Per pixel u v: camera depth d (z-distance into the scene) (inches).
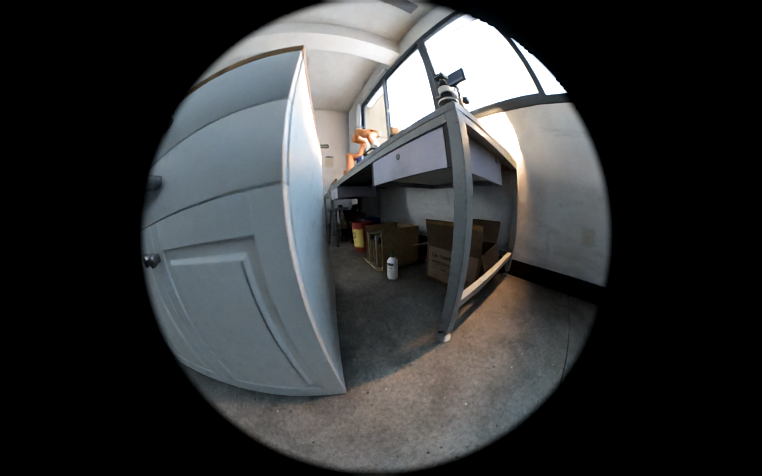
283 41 18.94
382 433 5.27
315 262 12.56
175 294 3.49
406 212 69.89
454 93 15.46
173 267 3.45
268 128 4.82
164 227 2.80
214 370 4.93
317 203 18.38
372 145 46.47
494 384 7.35
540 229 20.76
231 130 4.02
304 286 7.55
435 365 12.72
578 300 8.98
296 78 4.76
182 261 3.95
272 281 6.28
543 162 16.57
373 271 41.13
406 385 10.72
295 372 7.69
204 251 4.77
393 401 8.90
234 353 5.84
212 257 5.00
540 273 20.59
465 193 11.98
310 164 13.16
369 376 12.26
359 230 55.29
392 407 8.19
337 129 124.43
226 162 4.41
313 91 80.50
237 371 5.99
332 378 8.81
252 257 5.95
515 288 23.00
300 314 7.03
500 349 11.58
